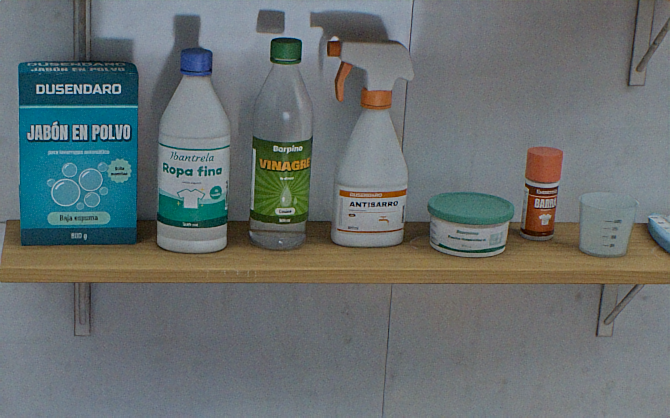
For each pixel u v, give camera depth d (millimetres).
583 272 1835
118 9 1871
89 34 1874
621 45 1918
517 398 2081
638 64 1915
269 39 1893
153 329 2020
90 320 2011
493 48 1911
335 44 1811
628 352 2065
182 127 1800
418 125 1941
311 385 2059
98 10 1871
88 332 2010
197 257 1843
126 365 2036
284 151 1823
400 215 1881
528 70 1923
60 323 2010
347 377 2058
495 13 1896
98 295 1999
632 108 1947
